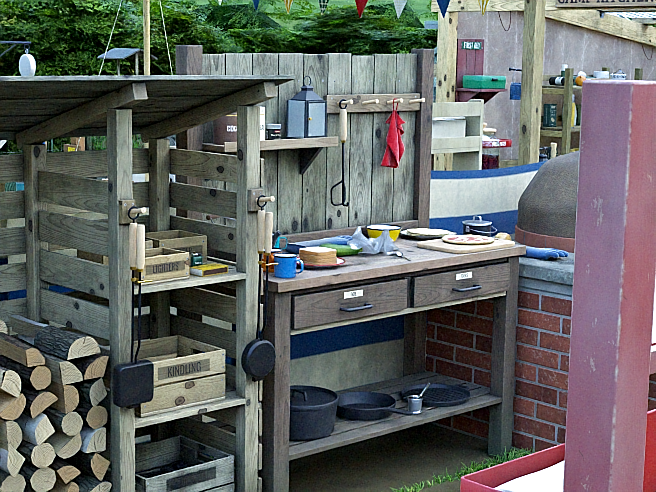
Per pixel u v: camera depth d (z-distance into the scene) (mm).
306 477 4886
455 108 5757
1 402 3639
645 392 1494
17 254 4144
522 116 6196
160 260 3894
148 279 3871
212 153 4260
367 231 5064
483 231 5372
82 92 3674
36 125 4036
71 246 3975
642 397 1491
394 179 5259
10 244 4121
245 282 4100
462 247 4848
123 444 3849
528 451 5161
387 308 4549
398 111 5223
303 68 4847
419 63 5254
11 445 3634
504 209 5984
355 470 4975
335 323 4406
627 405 1472
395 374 5665
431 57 5270
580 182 1460
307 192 4937
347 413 4758
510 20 8893
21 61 9430
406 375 5490
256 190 4050
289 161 4854
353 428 4657
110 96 3703
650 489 1626
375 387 5221
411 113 5277
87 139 12816
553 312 5040
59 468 3767
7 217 4100
